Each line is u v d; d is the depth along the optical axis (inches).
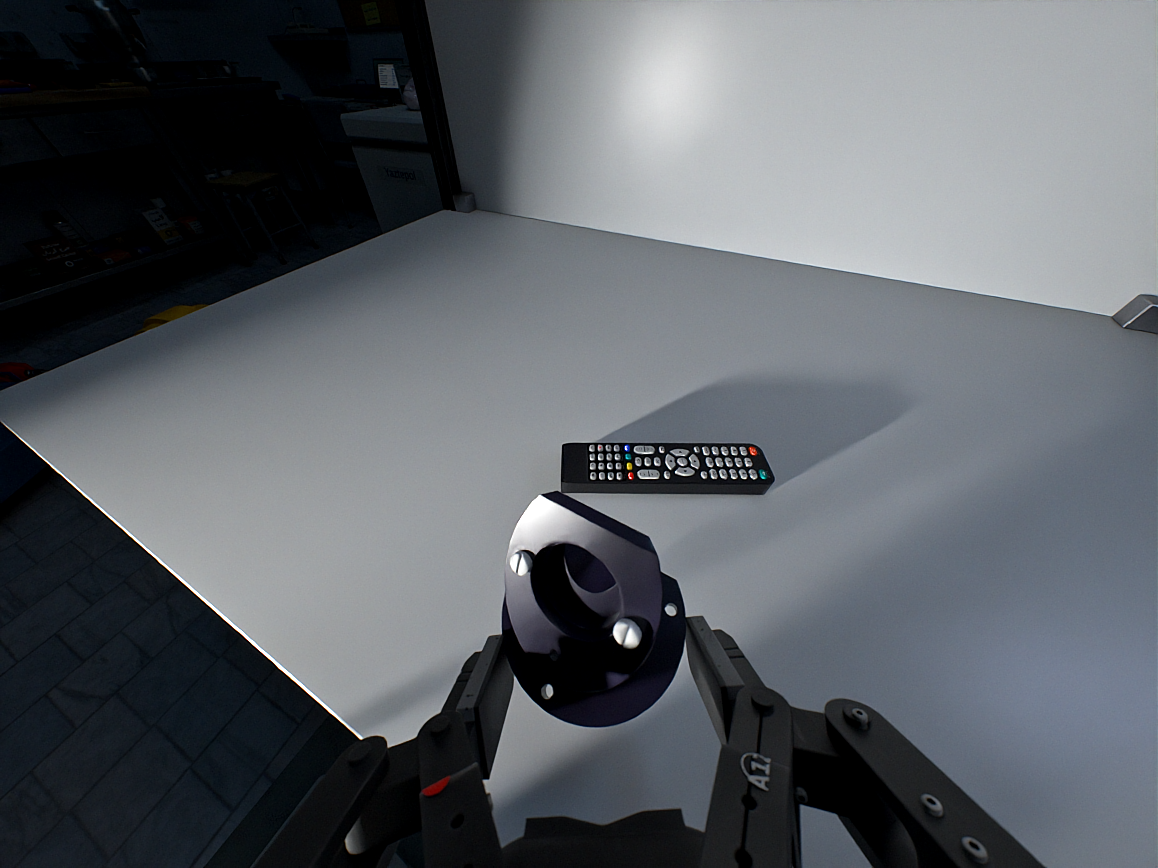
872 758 2.81
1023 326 20.01
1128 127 16.58
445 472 13.40
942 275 22.86
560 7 22.89
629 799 7.53
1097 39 15.56
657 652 4.76
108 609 37.66
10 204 77.29
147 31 86.03
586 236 30.11
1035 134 17.85
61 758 29.72
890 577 10.63
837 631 9.66
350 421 15.28
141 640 35.65
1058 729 8.24
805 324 20.33
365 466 13.62
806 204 23.66
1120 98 16.21
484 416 15.43
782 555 11.11
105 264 77.84
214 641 35.54
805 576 10.67
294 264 98.40
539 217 32.97
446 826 2.53
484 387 16.75
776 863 2.10
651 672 4.65
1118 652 9.28
